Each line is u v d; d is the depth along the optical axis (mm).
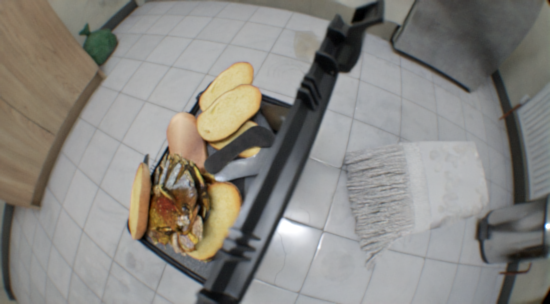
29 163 456
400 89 722
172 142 458
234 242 124
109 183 594
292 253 513
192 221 324
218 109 477
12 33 210
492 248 377
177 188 364
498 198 511
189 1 1029
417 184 447
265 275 491
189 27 902
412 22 607
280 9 932
